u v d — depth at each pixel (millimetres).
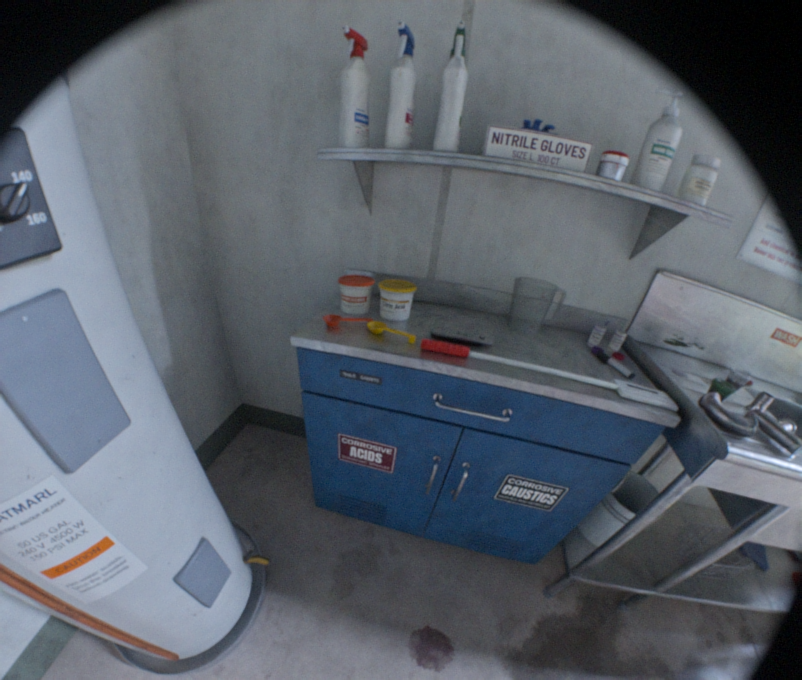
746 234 567
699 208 452
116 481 416
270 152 838
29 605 668
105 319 365
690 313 744
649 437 621
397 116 561
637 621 953
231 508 1317
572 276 827
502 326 883
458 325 812
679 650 845
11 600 615
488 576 1129
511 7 461
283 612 995
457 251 892
